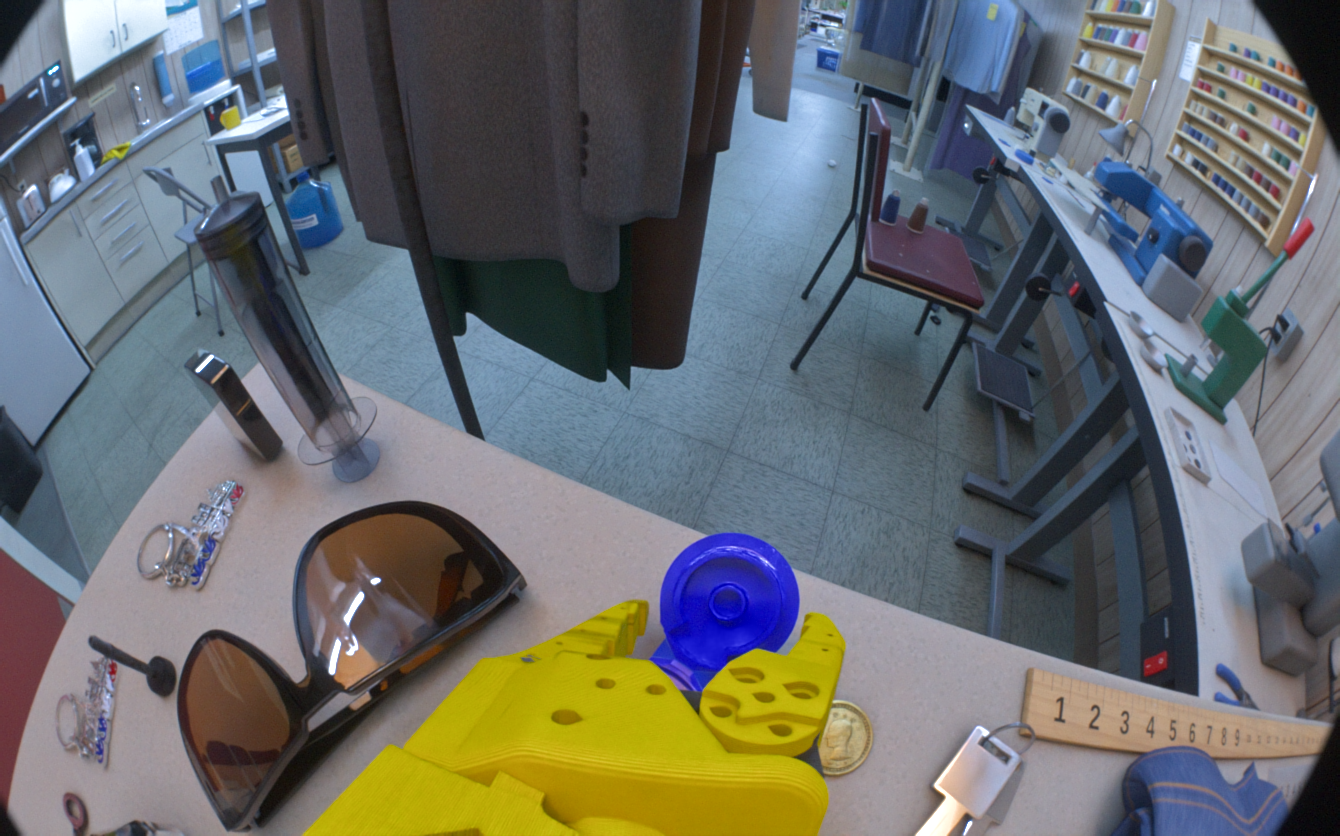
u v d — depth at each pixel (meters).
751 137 3.021
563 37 0.311
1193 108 0.572
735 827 0.053
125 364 1.461
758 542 0.143
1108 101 1.150
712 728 0.065
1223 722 0.100
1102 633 0.871
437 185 0.481
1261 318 0.464
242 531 0.169
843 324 1.719
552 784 0.056
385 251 1.917
